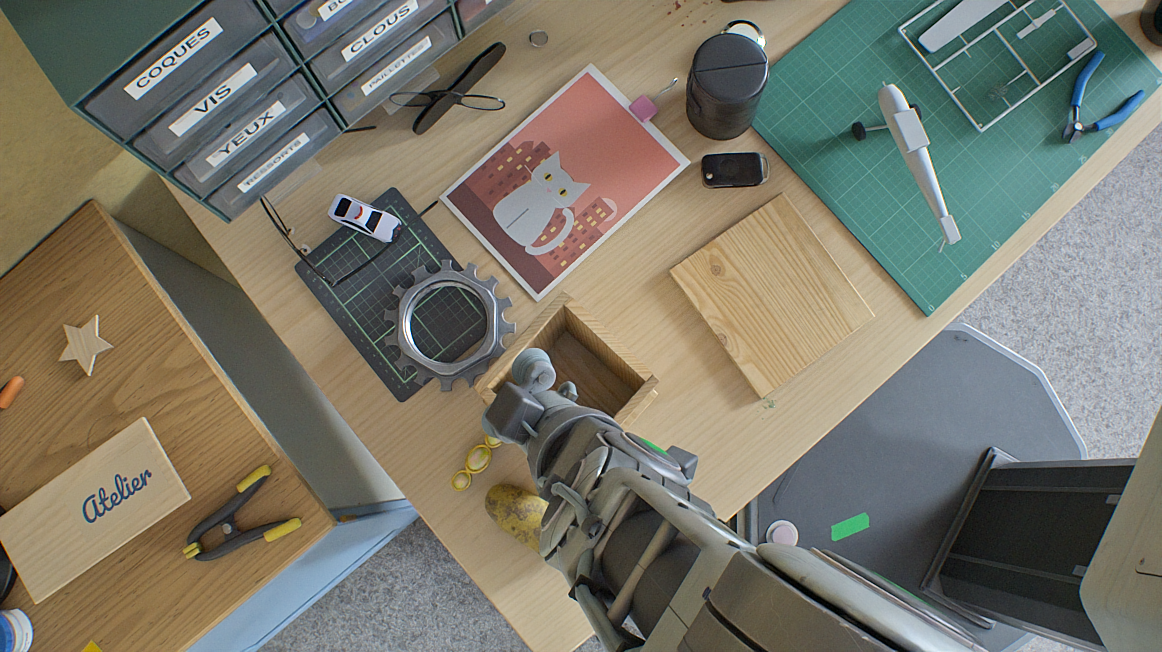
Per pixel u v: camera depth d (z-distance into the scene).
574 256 0.945
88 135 0.836
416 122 0.935
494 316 0.914
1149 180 1.728
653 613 0.362
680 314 0.941
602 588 0.460
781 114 0.966
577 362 0.926
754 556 0.279
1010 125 0.966
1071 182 0.961
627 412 0.793
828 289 0.936
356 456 1.257
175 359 0.894
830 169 0.958
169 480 0.839
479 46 0.978
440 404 0.928
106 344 0.890
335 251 0.946
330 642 1.613
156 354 0.894
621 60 0.976
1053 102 0.970
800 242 0.942
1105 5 0.989
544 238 0.948
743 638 0.245
